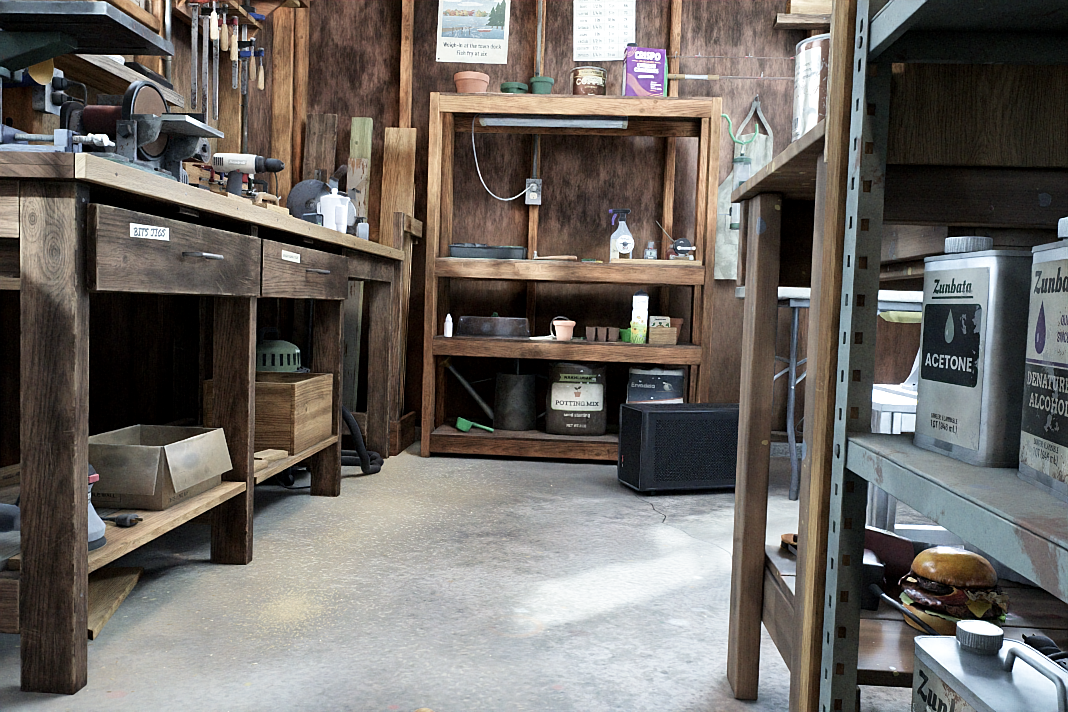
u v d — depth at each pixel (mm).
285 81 3811
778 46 3791
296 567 1985
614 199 3873
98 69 2254
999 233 958
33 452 1303
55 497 1304
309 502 2621
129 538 1490
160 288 1504
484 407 3665
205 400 2326
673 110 3310
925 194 912
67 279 1284
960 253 707
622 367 3912
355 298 3710
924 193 912
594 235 3887
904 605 1095
